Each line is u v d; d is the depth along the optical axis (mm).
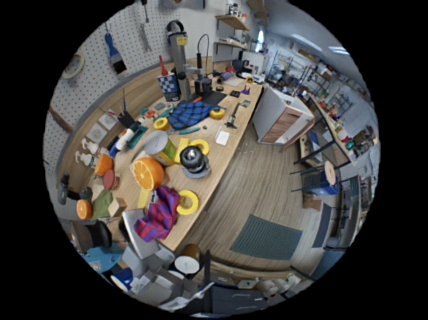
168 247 145
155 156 191
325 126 1976
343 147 345
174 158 253
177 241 159
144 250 96
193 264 391
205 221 853
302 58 1438
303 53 1147
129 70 211
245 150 1317
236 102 446
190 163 131
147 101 411
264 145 1369
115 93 220
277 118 826
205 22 258
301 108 830
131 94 299
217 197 999
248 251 623
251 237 723
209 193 232
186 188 237
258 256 562
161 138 199
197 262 412
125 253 67
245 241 703
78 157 130
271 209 888
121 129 338
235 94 470
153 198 208
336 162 1158
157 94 444
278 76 2694
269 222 800
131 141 308
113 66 133
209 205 950
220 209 927
